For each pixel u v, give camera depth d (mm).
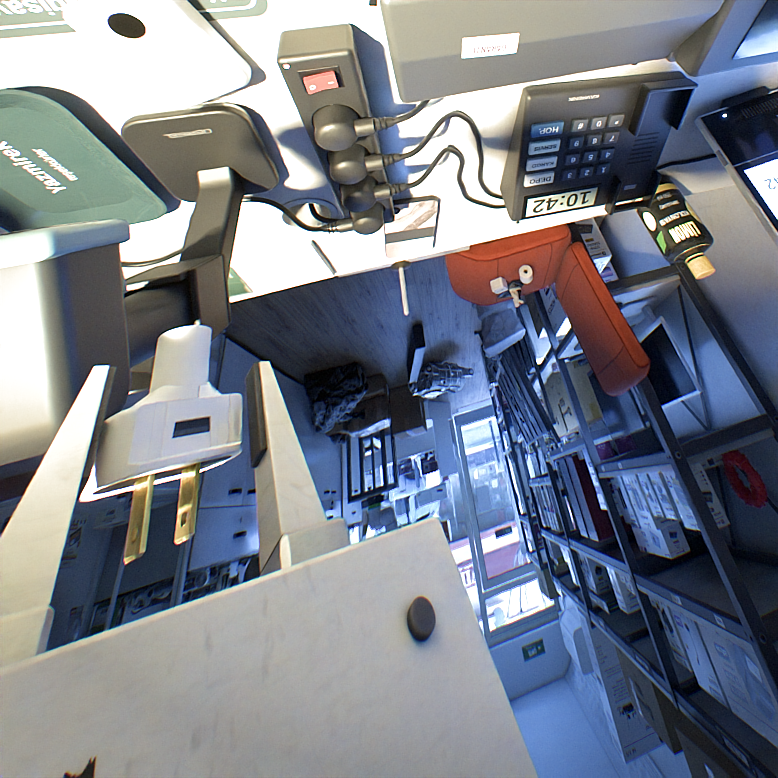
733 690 1173
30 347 148
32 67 277
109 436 106
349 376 3328
